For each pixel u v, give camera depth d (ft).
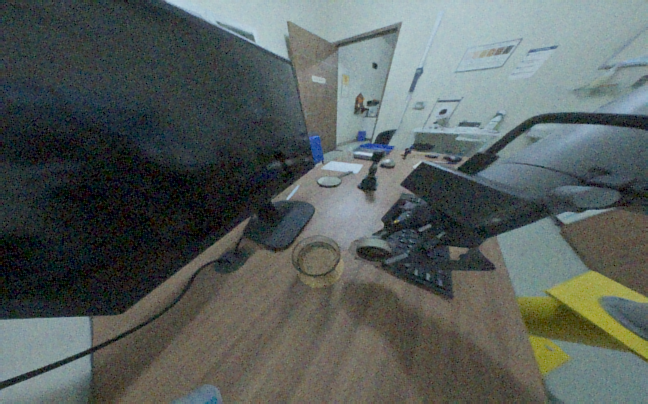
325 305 0.704
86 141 0.323
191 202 0.536
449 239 0.480
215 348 0.583
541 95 4.748
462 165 0.311
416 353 0.561
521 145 5.785
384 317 0.659
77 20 0.289
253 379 0.513
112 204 0.373
